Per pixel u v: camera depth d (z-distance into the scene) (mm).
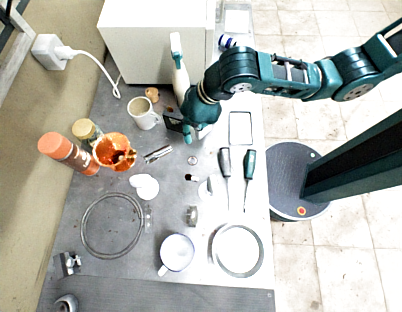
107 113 771
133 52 655
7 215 467
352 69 384
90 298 547
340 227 1386
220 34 906
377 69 376
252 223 604
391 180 697
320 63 401
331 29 2101
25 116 507
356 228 1379
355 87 391
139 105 713
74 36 683
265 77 339
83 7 725
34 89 531
